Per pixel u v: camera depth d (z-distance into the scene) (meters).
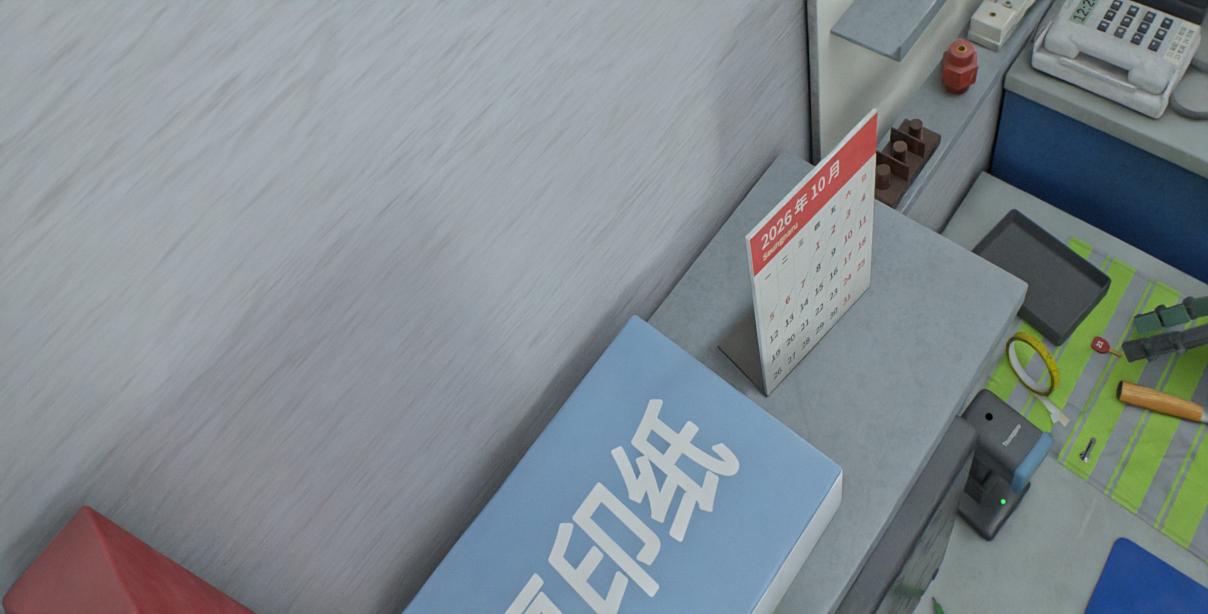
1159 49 1.138
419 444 0.559
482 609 0.560
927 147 0.891
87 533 0.351
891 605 0.758
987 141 1.348
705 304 0.706
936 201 1.258
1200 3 1.159
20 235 0.315
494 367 0.587
